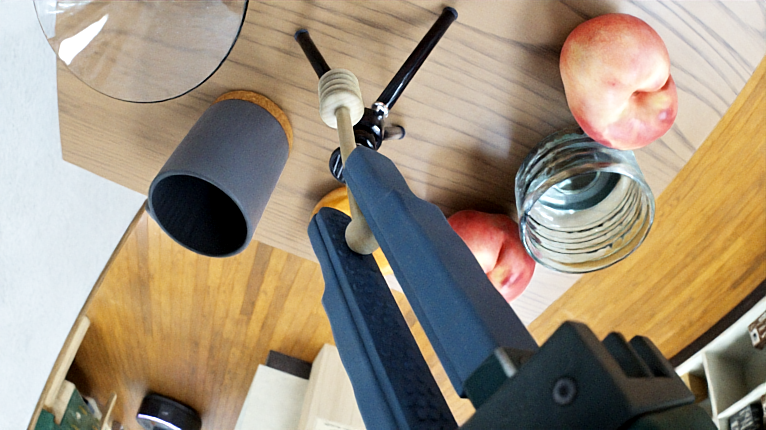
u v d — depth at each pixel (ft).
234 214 1.235
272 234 1.598
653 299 5.278
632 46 0.763
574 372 0.198
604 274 5.073
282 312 6.425
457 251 0.388
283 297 6.169
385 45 1.088
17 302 1.460
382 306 0.453
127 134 1.378
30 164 1.341
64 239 1.824
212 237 1.171
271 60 1.152
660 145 1.136
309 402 6.300
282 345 7.080
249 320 6.723
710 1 0.820
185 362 8.276
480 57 1.072
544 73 1.070
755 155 3.585
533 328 5.942
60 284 1.887
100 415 10.582
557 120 1.152
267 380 6.837
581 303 5.479
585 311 5.581
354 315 0.429
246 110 1.145
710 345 5.347
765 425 4.510
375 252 1.434
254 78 1.194
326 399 6.205
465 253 0.394
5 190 1.210
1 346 1.351
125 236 2.682
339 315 0.446
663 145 1.134
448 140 1.249
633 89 0.803
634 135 0.858
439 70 1.114
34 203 1.452
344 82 0.705
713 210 4.170
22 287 1.488
